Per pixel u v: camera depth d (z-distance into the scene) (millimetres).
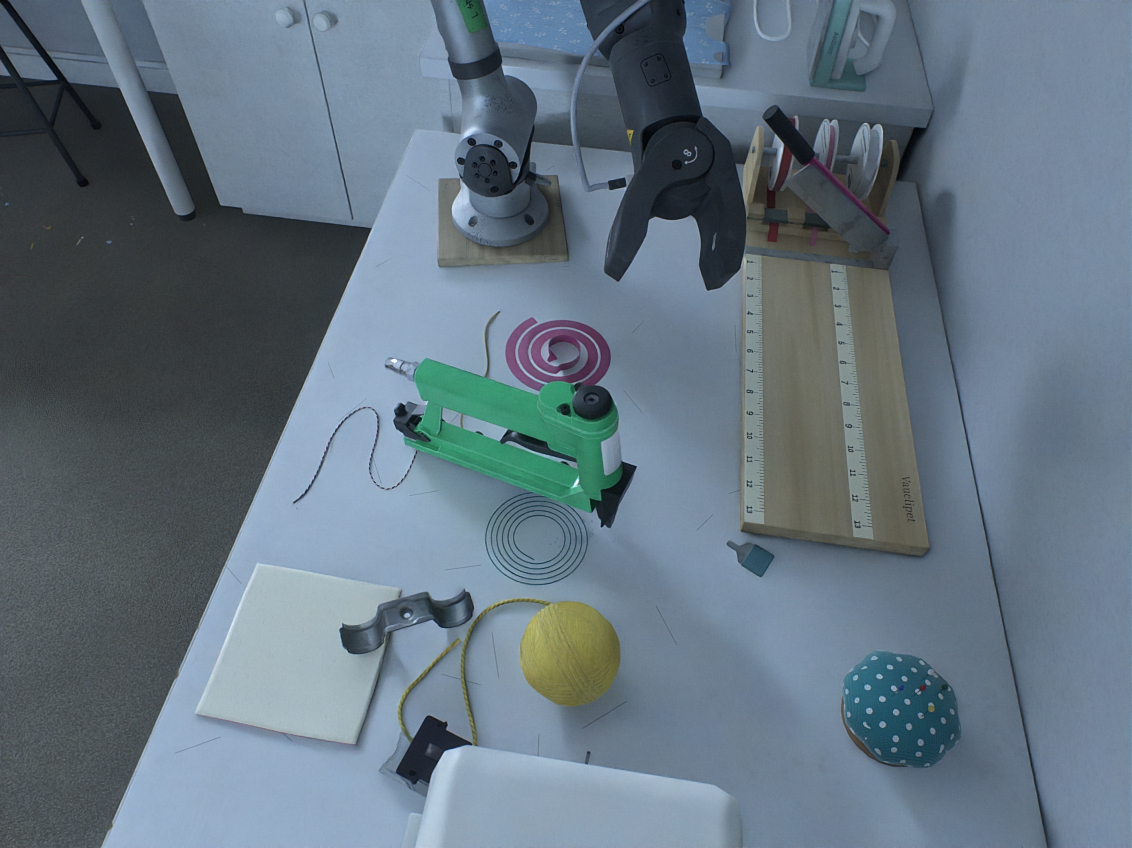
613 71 688
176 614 1403
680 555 660
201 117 1758
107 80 2366
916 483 684
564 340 798
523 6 1038
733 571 652
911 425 746
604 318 820
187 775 550
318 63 1619
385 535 665
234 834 529
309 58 1607
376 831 532
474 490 693
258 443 1625
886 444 708
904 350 803
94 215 2034
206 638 608
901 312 835
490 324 811
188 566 1459
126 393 1694
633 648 611
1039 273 651
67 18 2239
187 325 1814
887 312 806
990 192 762
